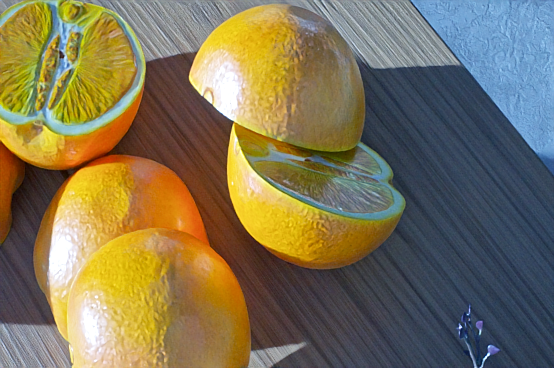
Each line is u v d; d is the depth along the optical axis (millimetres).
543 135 1716
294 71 641
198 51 728
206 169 701
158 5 740
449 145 704
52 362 662
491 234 685
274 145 650
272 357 661
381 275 677
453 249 682
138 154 705
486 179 696
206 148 705
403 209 648
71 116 657
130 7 739
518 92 1740
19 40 683
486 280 675
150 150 706
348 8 737
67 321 627
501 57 1760
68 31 691
